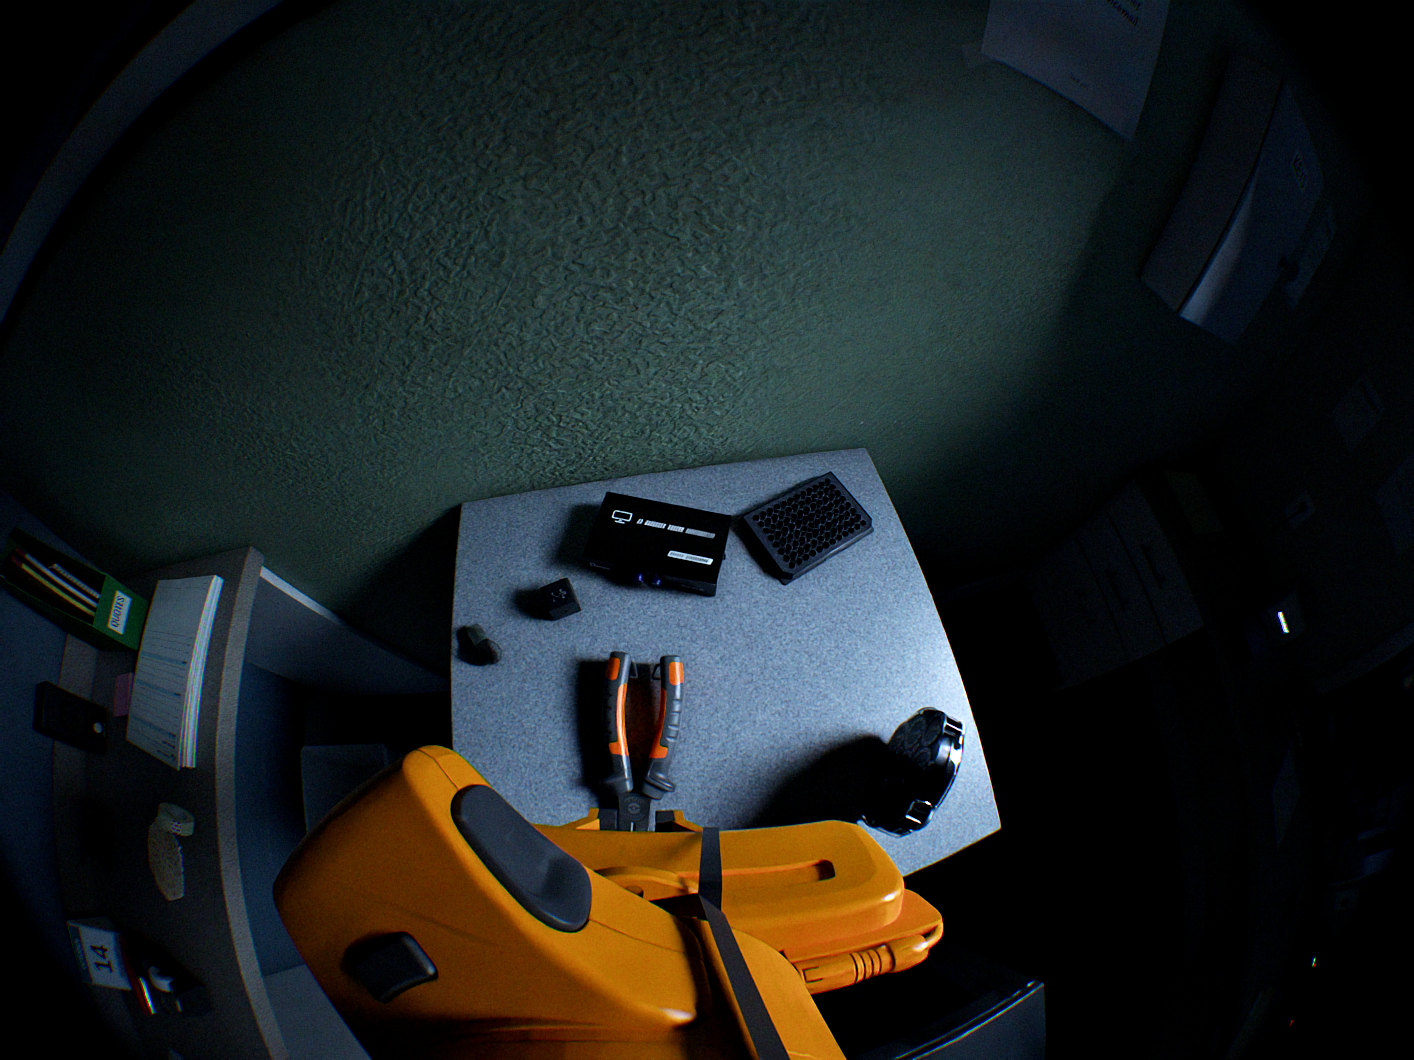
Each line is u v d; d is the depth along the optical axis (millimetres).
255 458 324
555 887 57
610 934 52
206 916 155
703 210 255
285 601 552
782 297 329
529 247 254
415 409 348
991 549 1013
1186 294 232
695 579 397
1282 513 525
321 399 302
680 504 473
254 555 438
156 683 283
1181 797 819
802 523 448
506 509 467
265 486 361
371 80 117
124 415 191
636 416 421
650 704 366
